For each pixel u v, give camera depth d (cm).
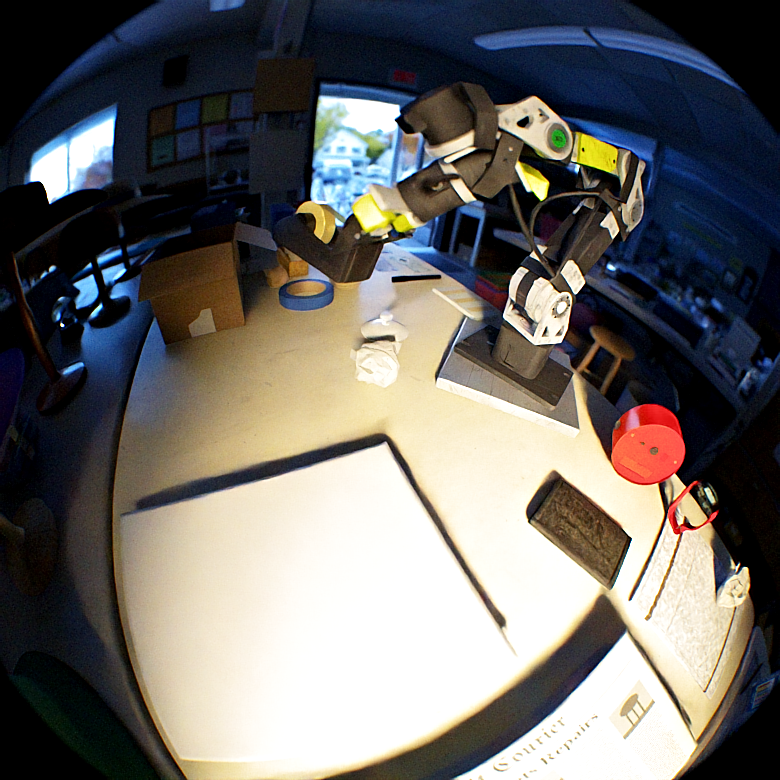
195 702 10.4
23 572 9.0
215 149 158.5
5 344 21.9
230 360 41.2
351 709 13.1
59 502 19.0
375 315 54.8
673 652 14.1
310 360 43.0
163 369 38.1
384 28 98.6
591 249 29.1
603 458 35.5
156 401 33.4
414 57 148.2
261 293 58.4
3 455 13.2
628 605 20.3
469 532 26.9
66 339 40.3
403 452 33.1
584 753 7.2
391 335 47.2
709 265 271.8
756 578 52.4
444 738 12.4
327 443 32.8
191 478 26.8
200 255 34.8
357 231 25.1
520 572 24.0
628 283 126.3
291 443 32.1
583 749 7.6
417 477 31.0
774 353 185.0
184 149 143.7
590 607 20.8
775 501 49.8
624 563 24.1
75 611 11.7
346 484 27.2
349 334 49.1
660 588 20.6
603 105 144.2
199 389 36.1
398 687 14.8
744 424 69.1
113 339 42.9
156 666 11.4
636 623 18.5
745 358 82.9
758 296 182.8
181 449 29.0
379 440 33.9
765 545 50.4
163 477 26.0
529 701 14.5
